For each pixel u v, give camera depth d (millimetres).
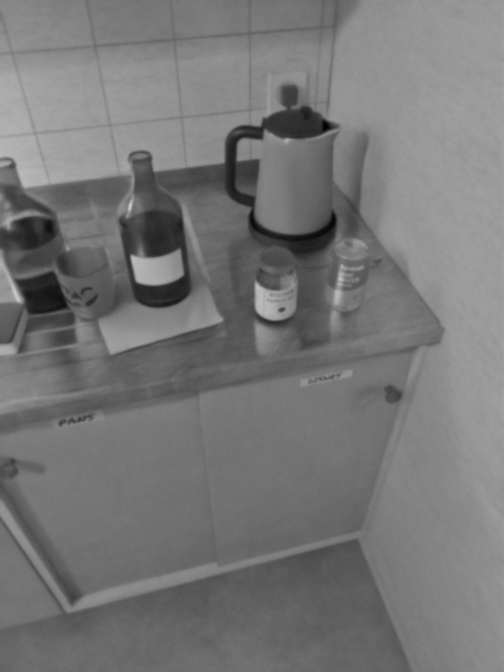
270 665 1326
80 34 989
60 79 1031
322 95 1181
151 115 1119
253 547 1349
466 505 921
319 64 1134
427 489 1057
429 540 1089
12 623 1285
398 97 901
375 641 1362
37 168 1135
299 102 1170
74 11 962
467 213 772
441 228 845
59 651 1352
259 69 1110
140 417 919
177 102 1114
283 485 1173
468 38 703
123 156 1164
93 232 1108
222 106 1143
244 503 1184
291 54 1106
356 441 1123
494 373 777
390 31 888
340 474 1203
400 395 996
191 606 1426
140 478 1043
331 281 878
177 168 1213
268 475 1128
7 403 776
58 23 969
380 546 1379
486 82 685
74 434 906
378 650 1348
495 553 859
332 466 1169
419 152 868
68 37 987
